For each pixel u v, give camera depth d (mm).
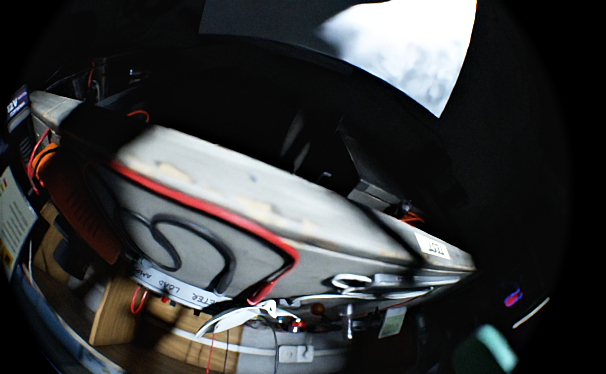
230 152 120
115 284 245
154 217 100
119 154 73
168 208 96
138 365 148
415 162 872
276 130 523
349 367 524
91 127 71
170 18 426
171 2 354
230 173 105
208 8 118
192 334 451
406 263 127
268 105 470
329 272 136
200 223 102
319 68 639
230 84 715
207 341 456
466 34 68
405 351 386
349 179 447
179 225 107
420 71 147
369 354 540
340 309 234
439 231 1046
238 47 588
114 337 178
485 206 1048
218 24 137
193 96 753
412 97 176
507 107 363
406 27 110
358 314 355
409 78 160
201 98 762
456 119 631
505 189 827
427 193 1042
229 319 228
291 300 197
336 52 159
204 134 909
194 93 742
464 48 88
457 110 593
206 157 106
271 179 117
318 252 112
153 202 94
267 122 507
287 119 496
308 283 159
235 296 246
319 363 527
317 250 111
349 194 428
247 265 139
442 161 710
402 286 147
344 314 222
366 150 668
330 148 659
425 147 809
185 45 555
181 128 884
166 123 744
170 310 484
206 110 809
